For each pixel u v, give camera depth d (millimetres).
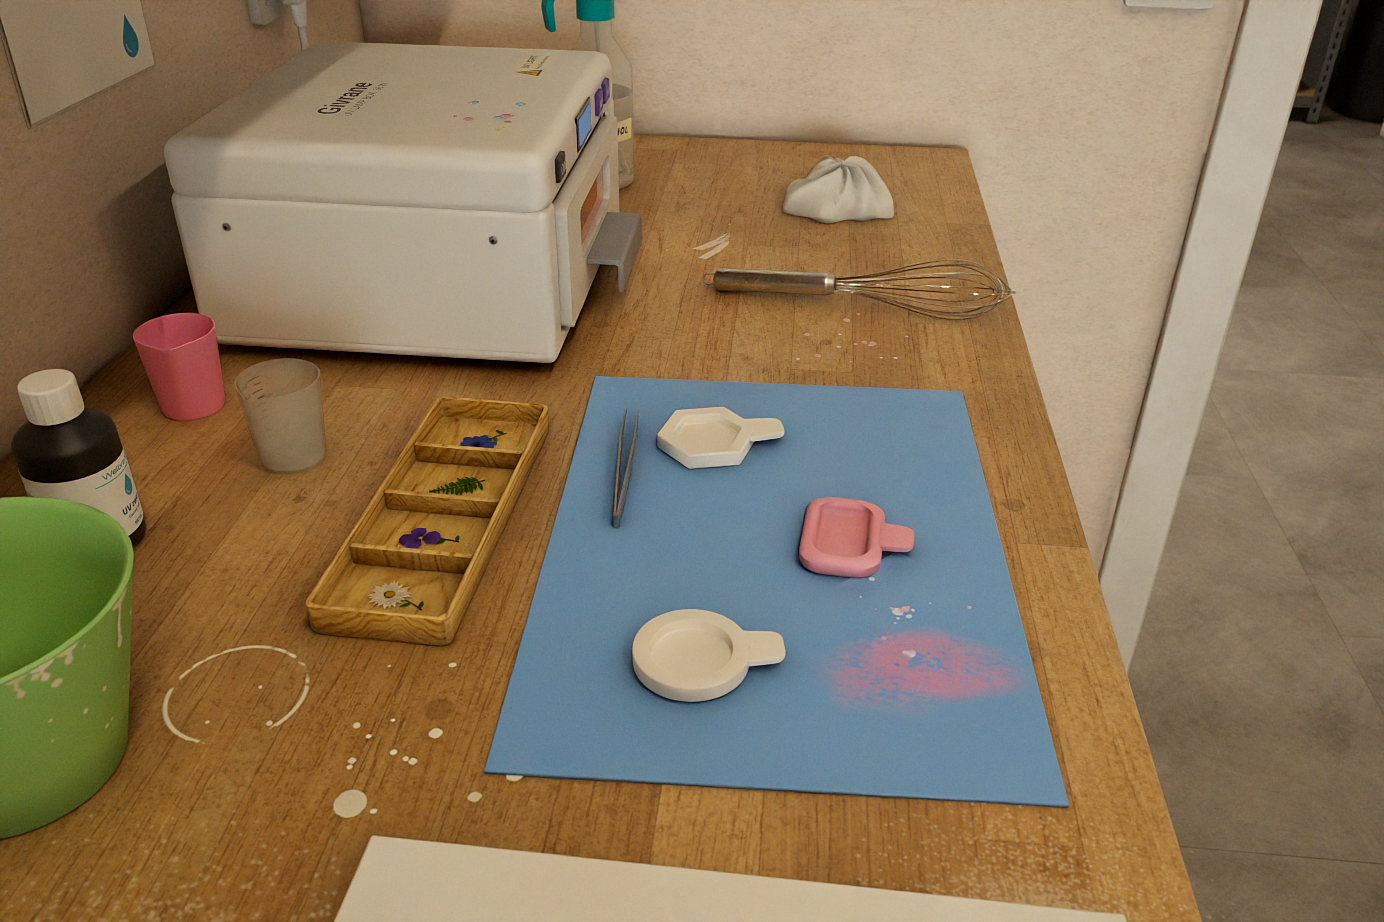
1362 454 2384
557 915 414
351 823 461
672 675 517
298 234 726
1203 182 1177
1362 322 2900
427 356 791
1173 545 2117
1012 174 1204
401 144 700
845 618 565
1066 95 1156
